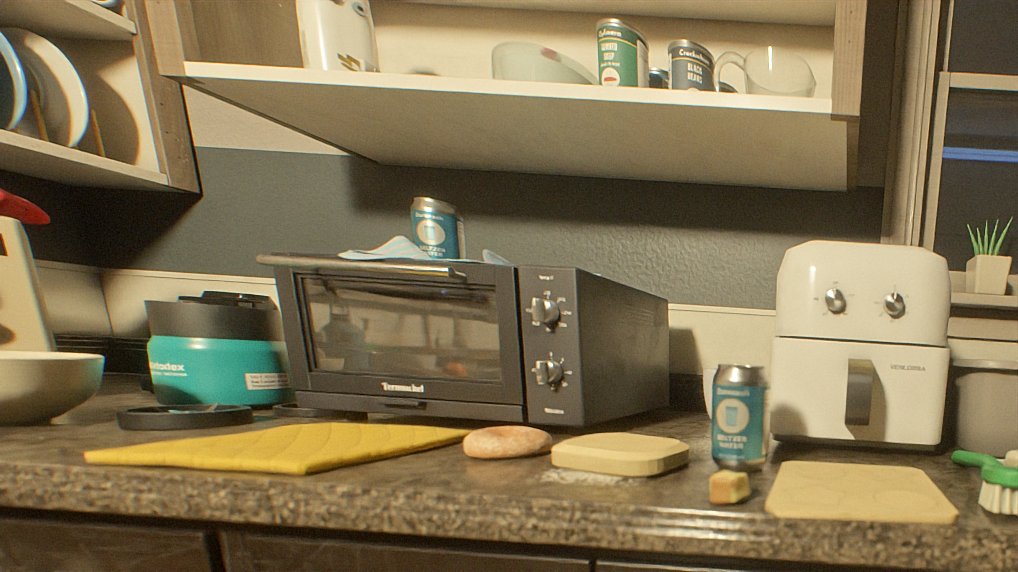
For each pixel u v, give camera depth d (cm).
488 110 66.2
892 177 87.3
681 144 73.2
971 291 88.9
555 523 36.1
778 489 41.4
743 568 39.6
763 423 48.1
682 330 95.2
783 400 59.7
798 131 66.6
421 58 85.8
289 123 74.7
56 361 48.4
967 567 35.7
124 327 97.9
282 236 93.4
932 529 36.1
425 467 43.3
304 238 93.4
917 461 60.3
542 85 61.3
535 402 59.1
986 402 64.4
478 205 91.4
